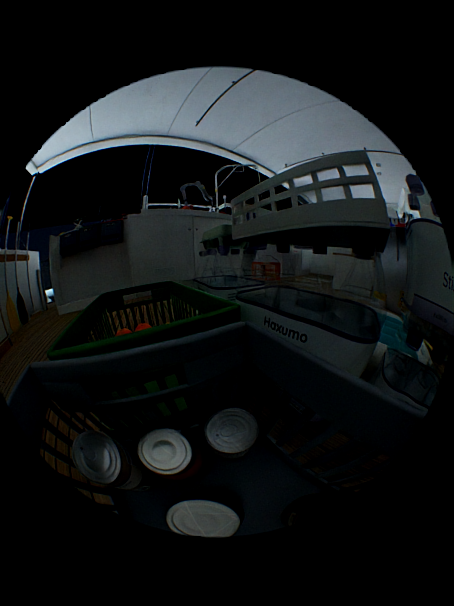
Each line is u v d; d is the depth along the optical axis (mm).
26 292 437
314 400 72
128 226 924
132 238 978
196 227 1257
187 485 61
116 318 677
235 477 78
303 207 113
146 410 108
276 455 106
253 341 136
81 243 716
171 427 173
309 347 145
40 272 700
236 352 145
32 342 237
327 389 63
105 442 54
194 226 1244
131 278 1068
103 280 1009
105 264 985
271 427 121
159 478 63
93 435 54
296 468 66
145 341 127
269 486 52
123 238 1017
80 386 66
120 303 408
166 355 106
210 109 364
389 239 492
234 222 241
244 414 141
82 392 67
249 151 1175
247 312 235
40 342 278
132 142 613
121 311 796
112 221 829
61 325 517
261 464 96
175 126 582
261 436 140
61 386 52
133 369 93
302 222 121
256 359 136
